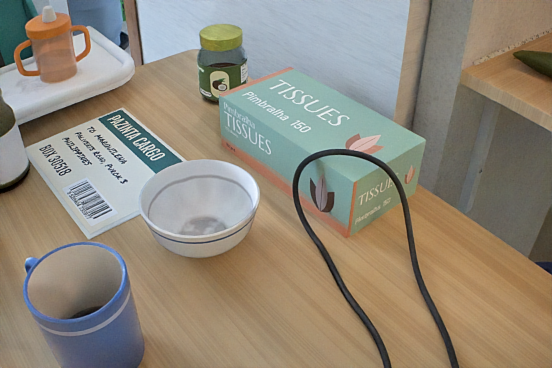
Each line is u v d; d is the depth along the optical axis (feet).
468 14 1.837
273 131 1.914
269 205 1.972
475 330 1.527
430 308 1.579
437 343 1.498
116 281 1.437
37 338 1.509
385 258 1.764
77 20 7.658
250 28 2.767
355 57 2.234
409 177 1.920
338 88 2.406
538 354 1.446
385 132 1.895
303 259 1.765
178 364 1.456
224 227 1.855
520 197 3.279
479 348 1.477
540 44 2.202
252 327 1.556
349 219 1.780
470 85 1.966
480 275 1.695
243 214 1.829
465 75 1.966
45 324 1.202
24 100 2.391
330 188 1.790
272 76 2.219
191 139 2.303
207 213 1.892
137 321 1.398
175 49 3.573
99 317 1.211
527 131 2.774
